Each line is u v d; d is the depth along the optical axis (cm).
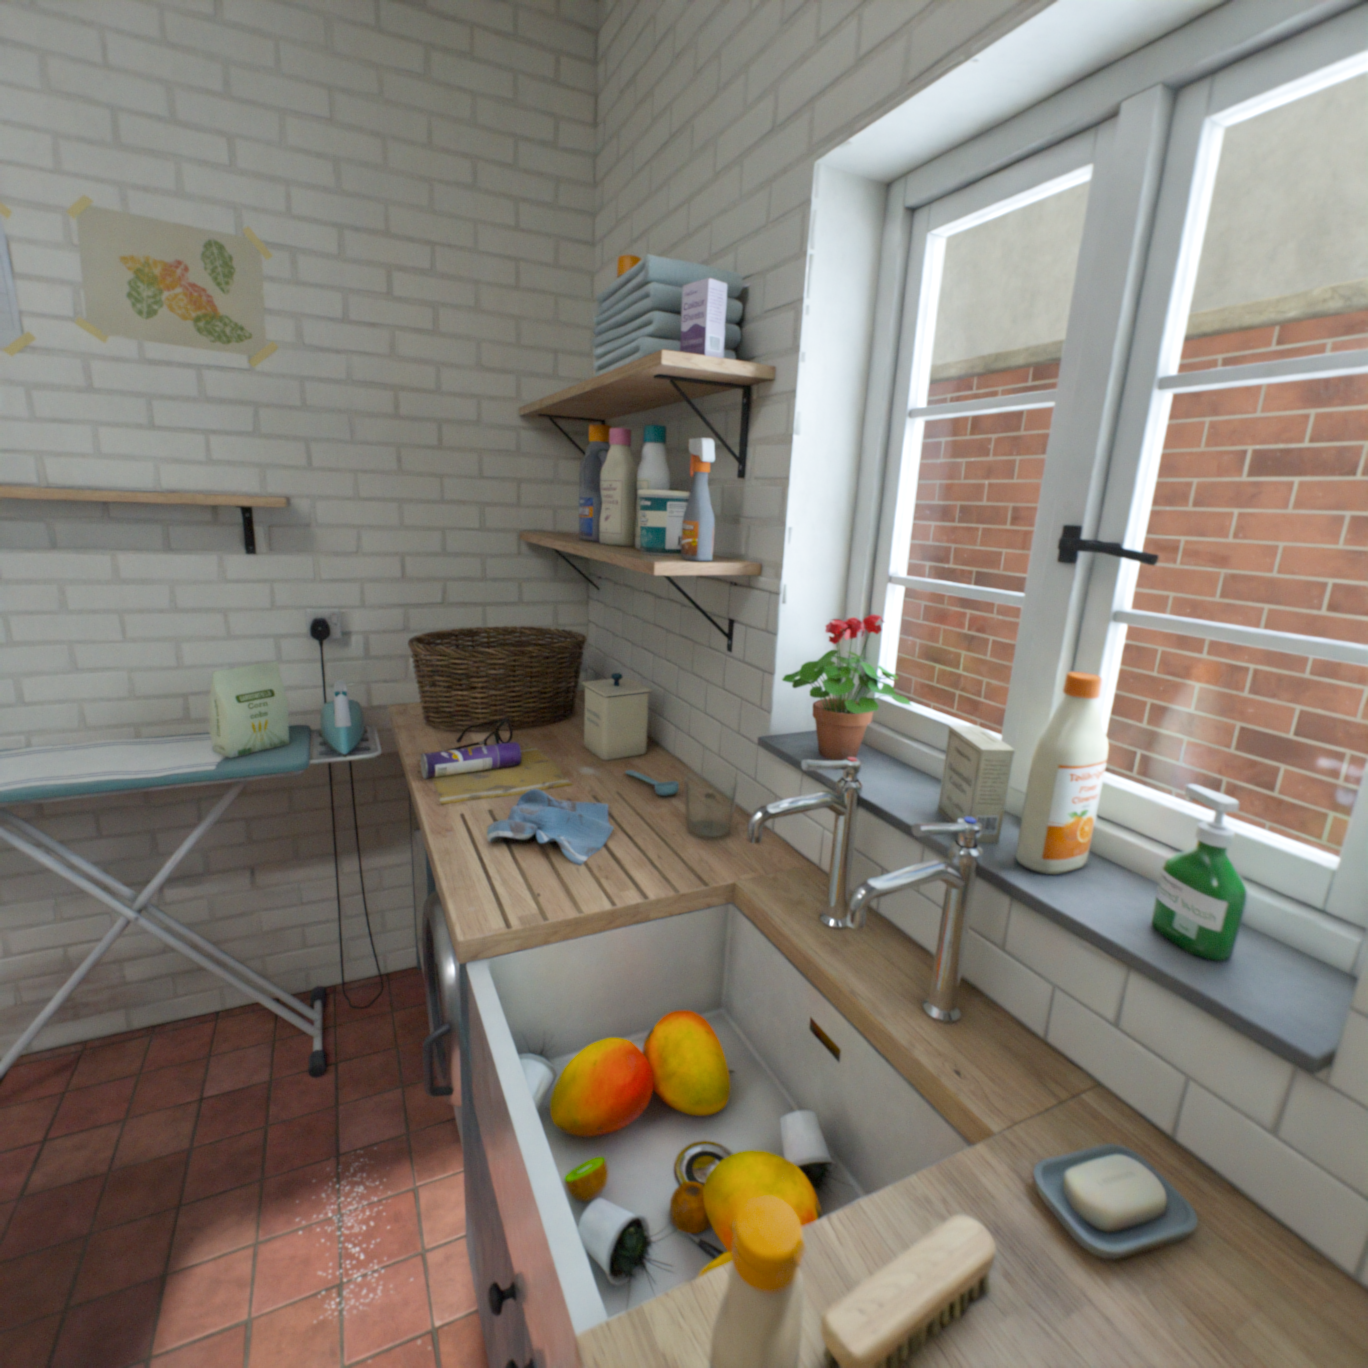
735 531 147.5
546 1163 73.2
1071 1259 61.9
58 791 151.9
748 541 143.4
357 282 185.7
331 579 199.3
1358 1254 60.9
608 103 193.2
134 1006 203.1
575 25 193.8
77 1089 184.0
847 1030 95.4
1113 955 76.2
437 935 148.1
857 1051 93.7
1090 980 81.5
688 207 157.0
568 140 199.3
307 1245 148.7
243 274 175.0
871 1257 61.3
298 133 173.6
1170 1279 60.7
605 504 168.5
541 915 109.1
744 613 144.8
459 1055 140.1
